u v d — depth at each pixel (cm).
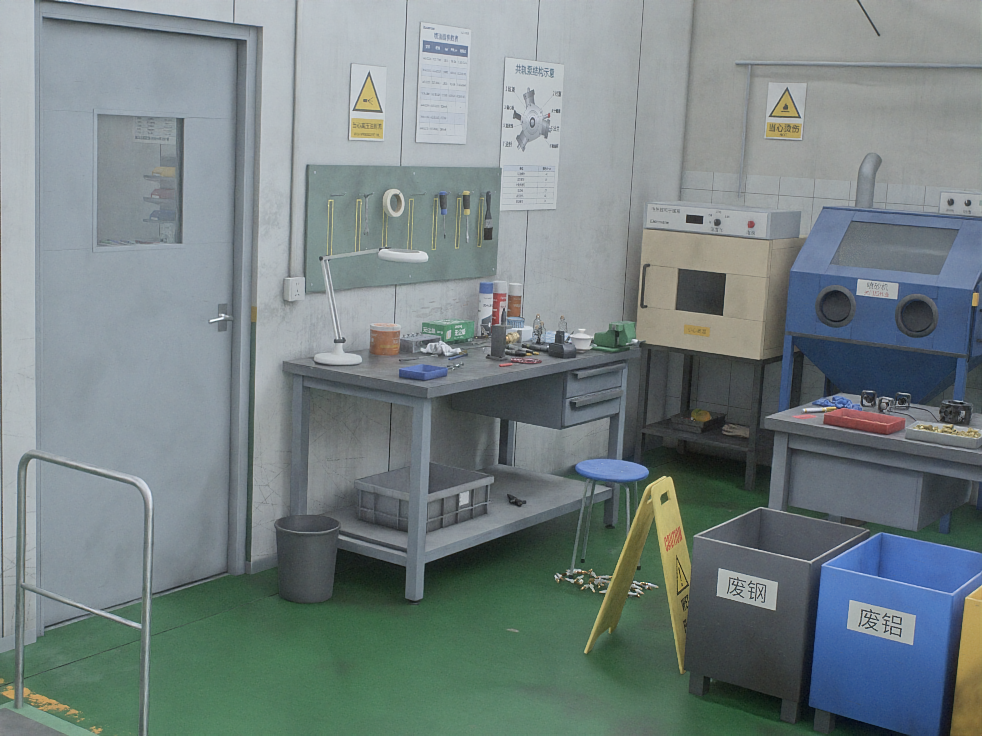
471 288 646.7
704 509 685.4
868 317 673.5
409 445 624.5
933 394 690.4
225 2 501.2
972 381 714.7
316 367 537.4
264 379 543.6
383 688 447.0
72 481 484.4
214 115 514.7
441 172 613.7
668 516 481.0
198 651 470.1
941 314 653.1
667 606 539.7
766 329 712.4
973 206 678.5
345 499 593.4
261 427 545.8
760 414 723.2
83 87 466.0
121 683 440.5
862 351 679.2
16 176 440.4
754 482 728.7
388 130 583.6
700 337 728.2
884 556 461.3
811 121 749.7
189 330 519.1
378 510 558.9
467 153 630.2
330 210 558.5
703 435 751.2
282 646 478.4
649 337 745.7
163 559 524.0
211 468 537.8
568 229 707.7
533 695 447.6
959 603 405.7
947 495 487.7
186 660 461.8
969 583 412.0
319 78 545.8
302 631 493.4
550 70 674.3
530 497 614.6
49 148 458.4
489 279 657.4
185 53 499.6
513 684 455.7
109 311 487.5
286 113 533.7
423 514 521.8
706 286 758.3
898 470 466.6
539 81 668.0
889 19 719.8
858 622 416.8
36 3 441.2
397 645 484.7
